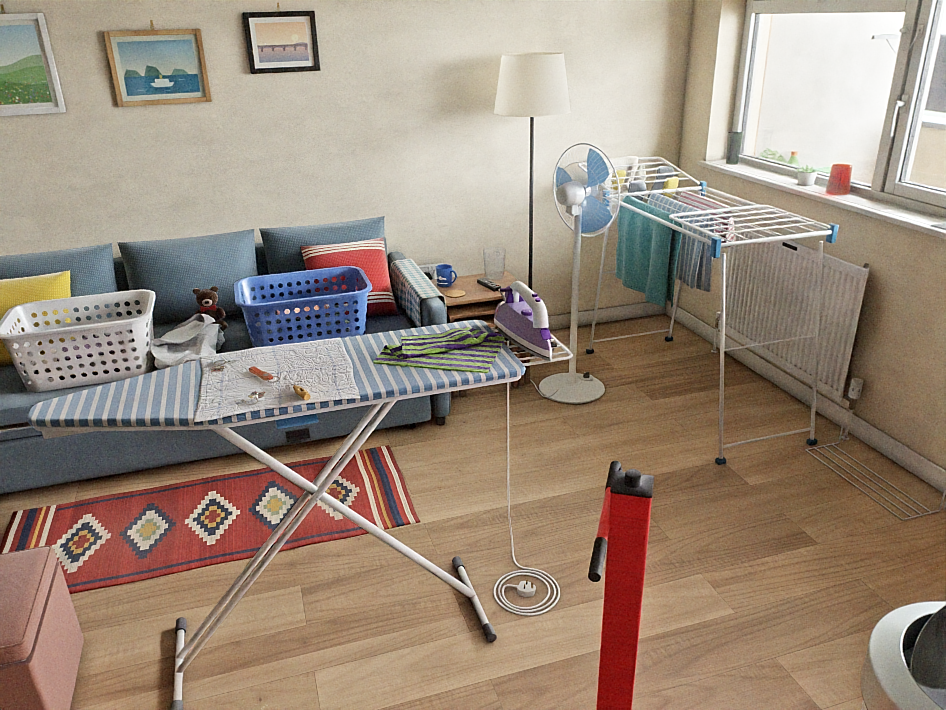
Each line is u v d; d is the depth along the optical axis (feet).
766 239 9.579
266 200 12.197
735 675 7.001
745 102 12.910
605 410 11.721
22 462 9.611
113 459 9.957
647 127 13.690
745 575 8.234
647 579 8.218
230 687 7.020
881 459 10.261
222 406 5.827
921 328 9.508
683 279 11.425
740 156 13.136
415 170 12.732
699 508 9.362
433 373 6.276
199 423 5.677
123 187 11.489
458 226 13.355
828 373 10.813
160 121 11.285
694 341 14.063
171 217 11.866
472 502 9.599
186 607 7.997
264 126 11.749
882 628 4.742
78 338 9.362
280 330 10.401
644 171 13.605
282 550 8.802
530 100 11.636
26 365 9.338
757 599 7.895
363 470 10.305
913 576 8.146
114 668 7.258
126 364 9.720
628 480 4.100
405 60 11.988
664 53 13.231
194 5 10.826
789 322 11.427
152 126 11.279
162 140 11.395
